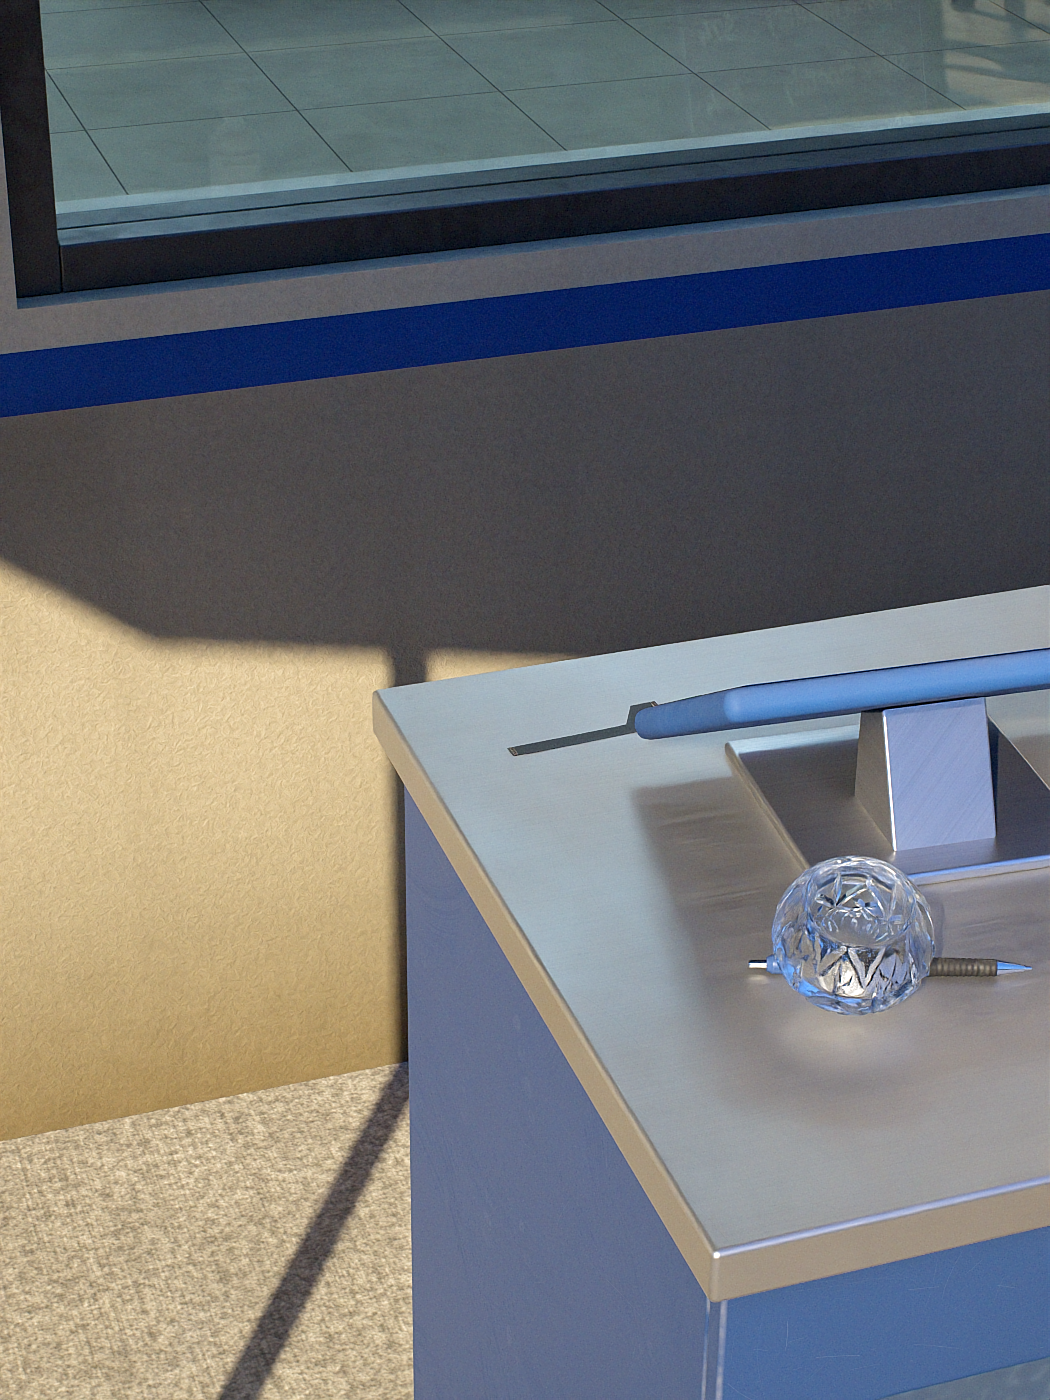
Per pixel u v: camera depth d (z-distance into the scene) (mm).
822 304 2715
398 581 2706
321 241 2542
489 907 1467
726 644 1698
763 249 2666
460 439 2654
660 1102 1299
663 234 2632
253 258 2528
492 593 2747
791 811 1512
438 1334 1803
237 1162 2836
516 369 2639
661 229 2644
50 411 2503
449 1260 1742
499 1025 1541
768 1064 1326
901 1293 1285
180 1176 2816
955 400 2819
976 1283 1298
